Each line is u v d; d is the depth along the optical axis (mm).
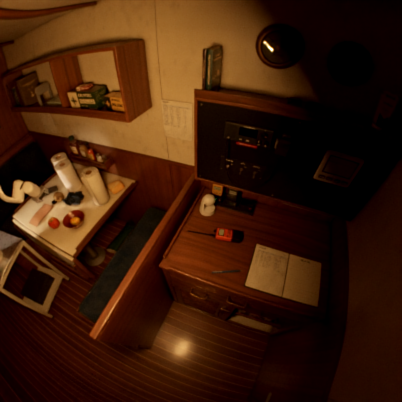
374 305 488
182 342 1387
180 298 1371
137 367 1238
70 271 1756
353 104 646
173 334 1428
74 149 1450
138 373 1206
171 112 992
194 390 1131
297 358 816
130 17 690
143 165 1380
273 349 1197
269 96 758
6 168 1476
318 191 830
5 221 1559
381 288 491
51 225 1185
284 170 827
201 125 825
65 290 1624
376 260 578
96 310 1117
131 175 1518
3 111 1304
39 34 829
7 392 877
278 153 738
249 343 1373
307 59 609
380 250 574
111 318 679
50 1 391
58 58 737
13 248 1094
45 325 1373
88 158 1488
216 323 1487
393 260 483
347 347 506
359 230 765
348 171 689
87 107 976
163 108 991
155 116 1048
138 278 819
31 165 1741
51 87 1146
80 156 1505
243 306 897
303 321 866
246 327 1381
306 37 553
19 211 1322
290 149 705
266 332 1348
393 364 282
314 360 661
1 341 1109
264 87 748
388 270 491
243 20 589
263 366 1201
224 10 580
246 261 960
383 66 487
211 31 657
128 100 826
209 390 1131
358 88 596
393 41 409
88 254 1776
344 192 778
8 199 917
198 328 1462
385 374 286
